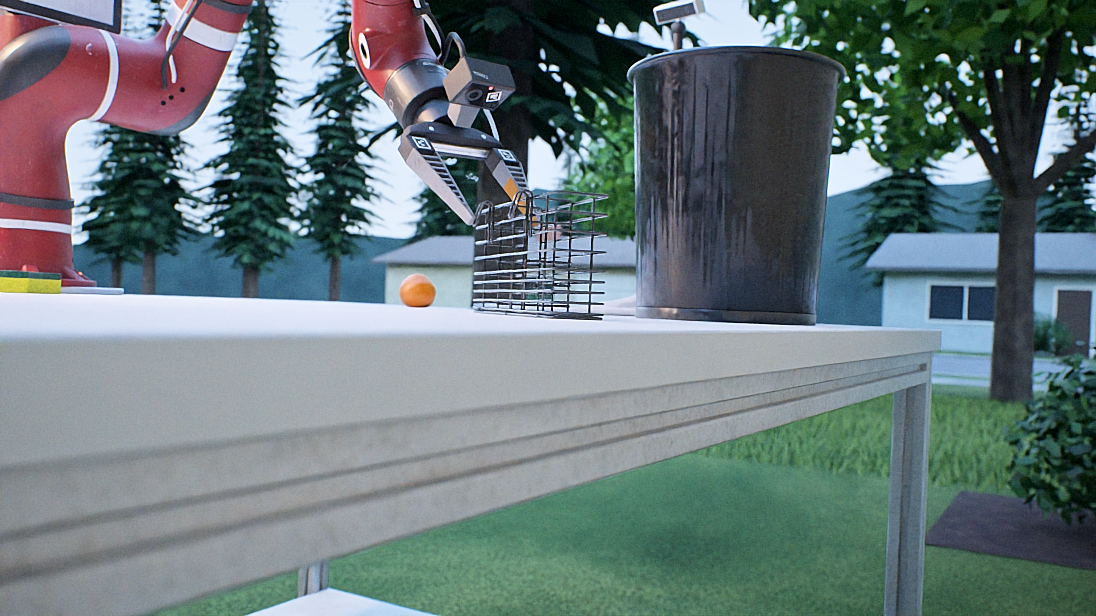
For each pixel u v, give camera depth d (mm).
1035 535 3942
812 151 1171
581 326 551
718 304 1155
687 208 1167
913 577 1414
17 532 227
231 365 268
